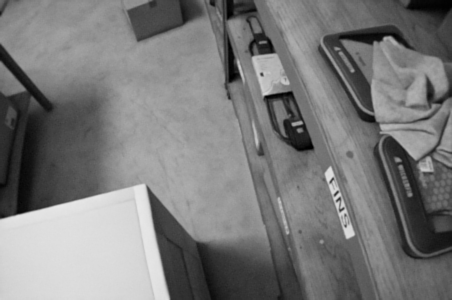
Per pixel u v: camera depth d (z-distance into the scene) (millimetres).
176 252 673
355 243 346
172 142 1424
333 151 392
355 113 416
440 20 522
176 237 702
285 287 990
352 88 412
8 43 1865
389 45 431
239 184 1315
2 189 1142
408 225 317
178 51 1701
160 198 1297
